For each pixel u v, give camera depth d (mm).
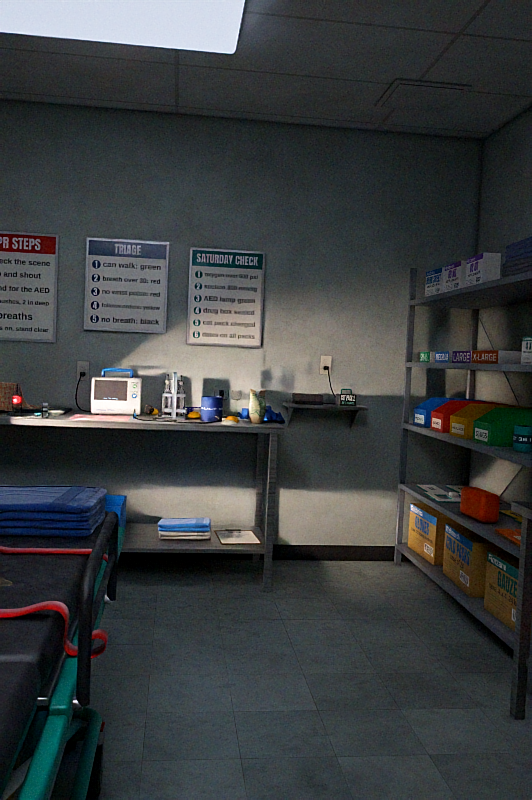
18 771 1213
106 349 4372
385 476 4620
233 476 4506
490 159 4453
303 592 3946
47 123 4258
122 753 2272
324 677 2888
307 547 4587
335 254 4501
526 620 2589
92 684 2737
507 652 3230
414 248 4558
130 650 3068
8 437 4334
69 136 4277
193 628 3349
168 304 4399
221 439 4484
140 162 4333
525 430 3168
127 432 4414
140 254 4355
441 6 2916
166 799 2046
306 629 3400
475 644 3307
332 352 4534
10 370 4313
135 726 2441
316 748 2353
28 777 1027
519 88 3722
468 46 3265
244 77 3739
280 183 4437
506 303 4077
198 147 4367
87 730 1961
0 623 1368
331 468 4576
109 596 1800
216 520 4509
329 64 3529
